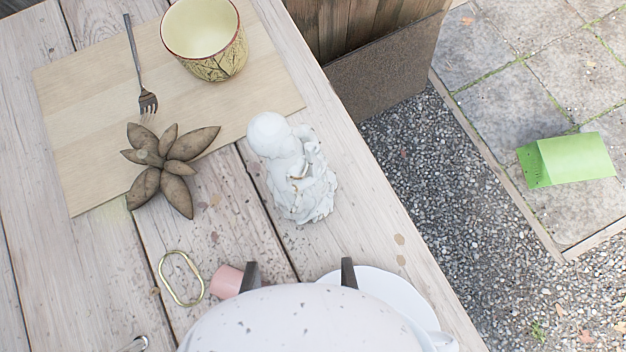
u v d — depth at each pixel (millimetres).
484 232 1107
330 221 290
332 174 278
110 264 288
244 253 285
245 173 307
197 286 280
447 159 1184
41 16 366
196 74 298
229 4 283
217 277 253
